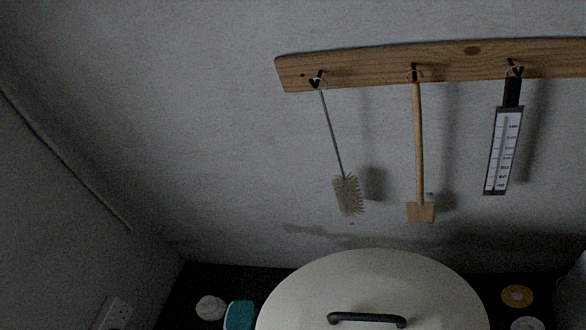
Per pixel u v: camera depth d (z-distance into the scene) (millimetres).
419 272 612
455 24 479
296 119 669
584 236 791
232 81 626
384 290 590
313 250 1038
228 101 663
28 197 718
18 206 691
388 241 939
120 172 904
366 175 755
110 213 948
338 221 899
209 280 1167
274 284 1109
